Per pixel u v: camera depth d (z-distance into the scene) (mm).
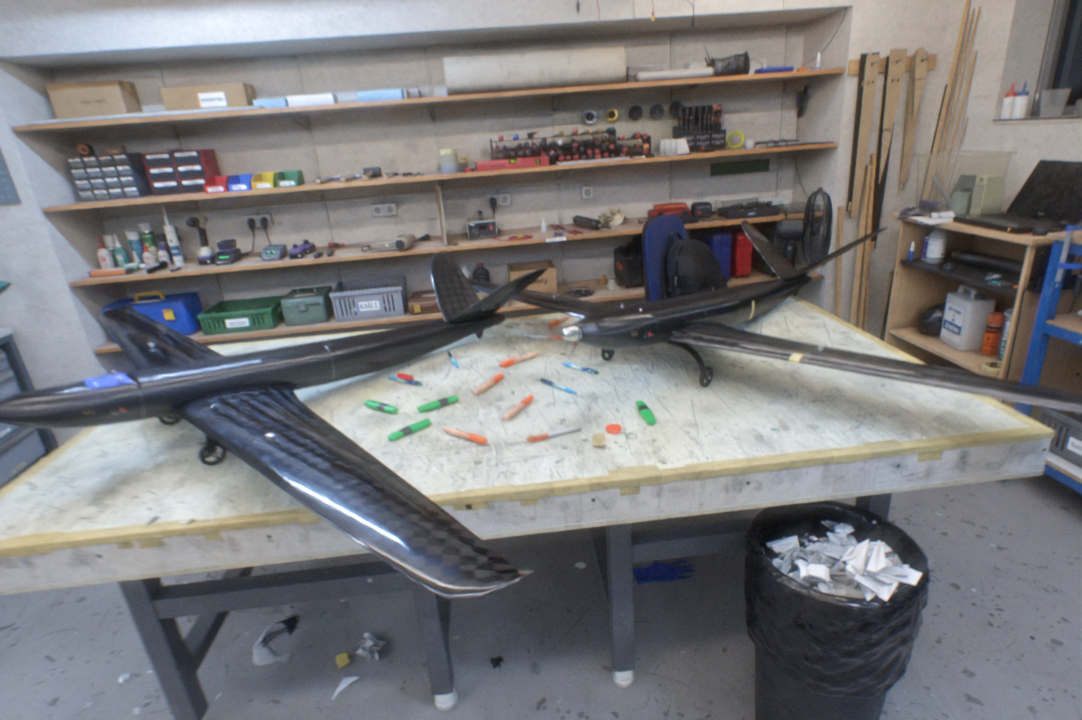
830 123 3354
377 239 3627
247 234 3526
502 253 3749
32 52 2701
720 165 3717
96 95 3024
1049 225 2387
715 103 3589
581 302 2000
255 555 1225
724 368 1745
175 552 1206
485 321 2144
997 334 2728
